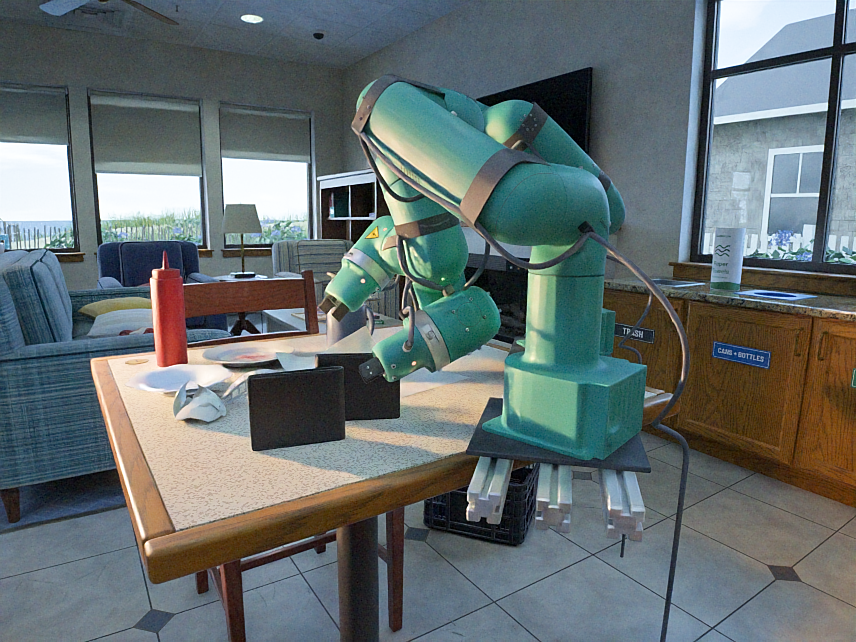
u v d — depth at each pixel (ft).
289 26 15.699
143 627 4.389
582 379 1.759
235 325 14.582
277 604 4.742
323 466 1.947
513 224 1.564
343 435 2.185
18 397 5.568
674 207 9.699
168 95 17.349
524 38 12.383
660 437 8.646
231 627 3.560
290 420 2.088
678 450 8.148
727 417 7.411
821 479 6.680
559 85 11.297
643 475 7.326
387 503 1.813
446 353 2.144
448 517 5.866
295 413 2.091
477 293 2.194
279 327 10.946
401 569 4.341
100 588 4.852
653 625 4.509
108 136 16.760
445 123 1.673
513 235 1.596
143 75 16.786
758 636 4.343
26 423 5.642
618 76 10.398
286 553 4.459
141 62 16.693
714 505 6.508
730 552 5.539
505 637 4.390
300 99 19.647
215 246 18.847
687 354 1.657
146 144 17.392
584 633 4.429
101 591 4.812
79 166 16.240
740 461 7.567
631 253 10.558
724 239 7.799
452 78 14.776
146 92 16.914
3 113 15.161
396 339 2.121
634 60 10.067
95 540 5.606
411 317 2.004
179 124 17.842
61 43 15.449
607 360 2.009
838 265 7.898
